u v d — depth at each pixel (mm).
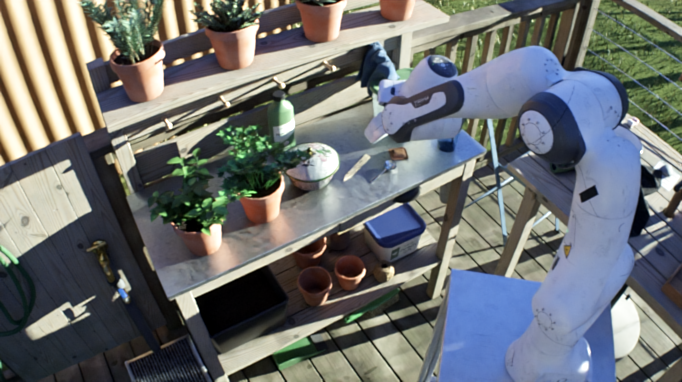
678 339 1956
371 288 1877
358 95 1717
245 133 1280
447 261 1992
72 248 1456
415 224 1929
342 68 1649
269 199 1273
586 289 785
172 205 1144
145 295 1773
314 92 1602
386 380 1900
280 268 1937
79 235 1443
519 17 2017
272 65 1243
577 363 1011
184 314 1298
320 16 1254
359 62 1672
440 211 2523
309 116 1656
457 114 921
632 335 1939
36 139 2201
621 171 683
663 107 3275
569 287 796
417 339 2028
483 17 1891
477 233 2435
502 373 1095
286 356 1966
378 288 1877
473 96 883
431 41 1793
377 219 1946
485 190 2628
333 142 1591
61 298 1547
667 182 1640
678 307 1268
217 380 1613
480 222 2473
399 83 1198
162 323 1926
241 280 1783
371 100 1783
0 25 1798
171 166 1472
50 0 1949
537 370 1010
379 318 2099
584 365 1021
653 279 1344
